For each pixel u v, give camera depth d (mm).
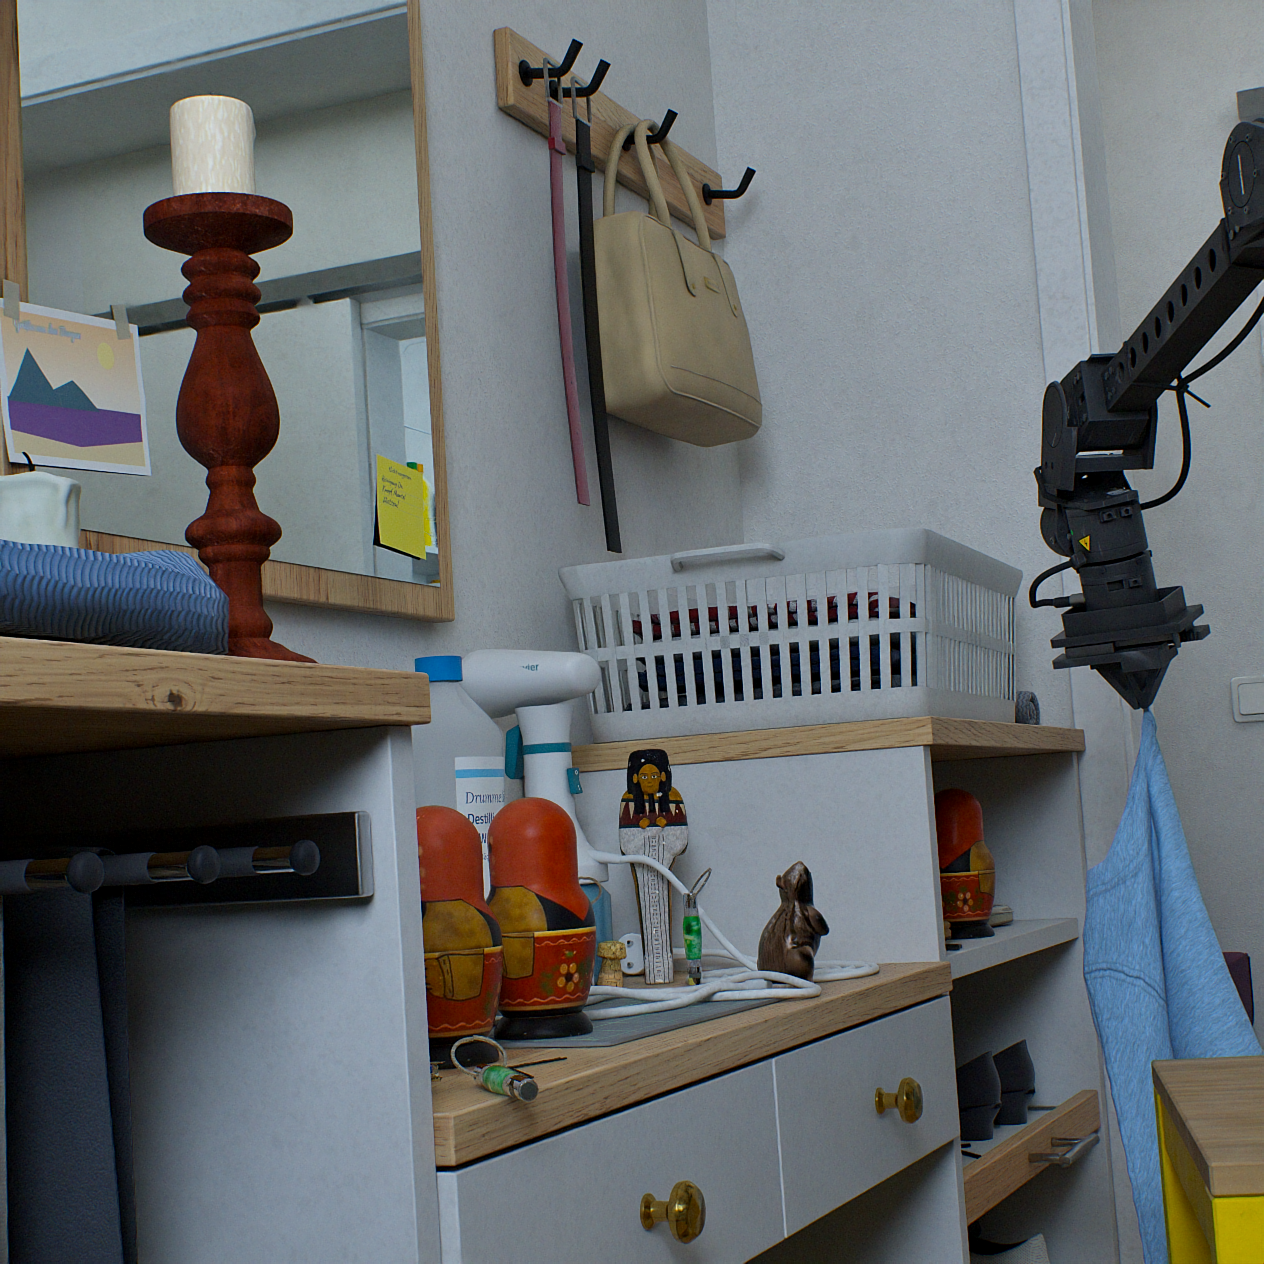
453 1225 1000
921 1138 1682
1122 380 1581
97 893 916
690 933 1645
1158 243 3850
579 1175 1120
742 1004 1464
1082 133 2459
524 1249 1056
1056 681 2422
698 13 2621
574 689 1779
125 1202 908
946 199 2508
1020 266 2467
